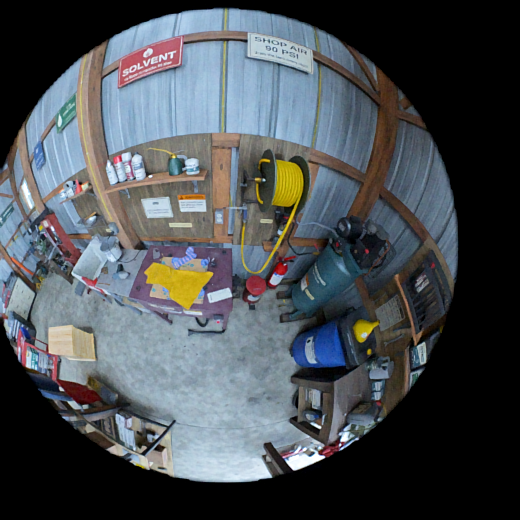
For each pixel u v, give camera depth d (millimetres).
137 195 859
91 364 700
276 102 447
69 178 599
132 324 1323
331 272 808
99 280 845
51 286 1254
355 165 595
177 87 374
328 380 461
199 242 1292
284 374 964
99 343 986
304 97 366
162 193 863
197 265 979
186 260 1005
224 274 937
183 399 754
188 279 890
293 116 486
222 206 960
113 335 1143
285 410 595
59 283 1396
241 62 249
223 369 1066
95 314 1269
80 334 771
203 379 968
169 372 981
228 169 761
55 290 1243
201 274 913
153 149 628
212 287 864
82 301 1339
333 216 981
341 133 463
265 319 1491
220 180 817
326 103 342
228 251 1088
